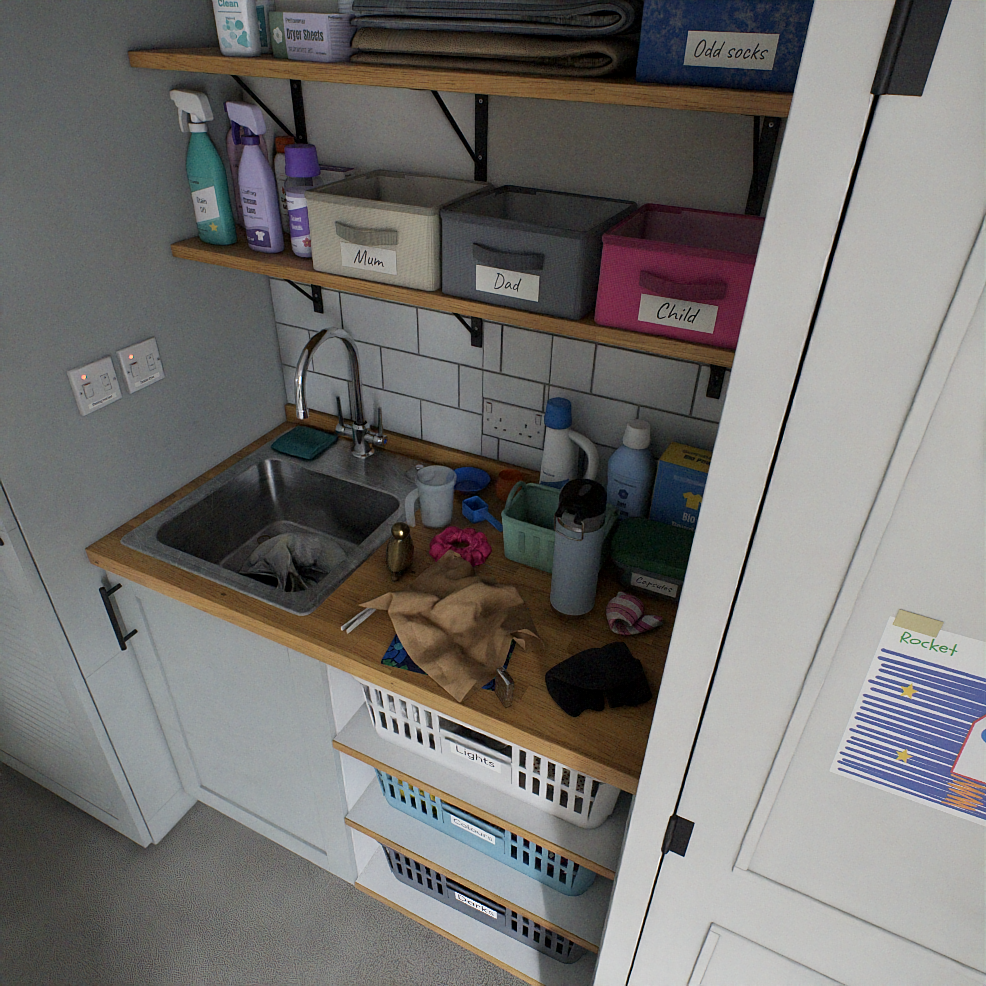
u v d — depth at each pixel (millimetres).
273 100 1449
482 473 1643
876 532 556
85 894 1754
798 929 839
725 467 585
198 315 1522
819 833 748
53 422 1292
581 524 1160
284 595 1320
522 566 1409
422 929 1706
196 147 1321
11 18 1062
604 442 1493
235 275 1585
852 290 484
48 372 1259
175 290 1453
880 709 638
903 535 552
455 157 1340
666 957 994
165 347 1468
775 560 612
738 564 625
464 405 1606
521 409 1542
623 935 1007
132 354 1390
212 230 1393
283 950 1661
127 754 1679
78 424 1338
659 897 931
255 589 1331
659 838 863
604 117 1193
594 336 1110
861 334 495
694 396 1361
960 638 572
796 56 850
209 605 1317
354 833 1627
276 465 1721
